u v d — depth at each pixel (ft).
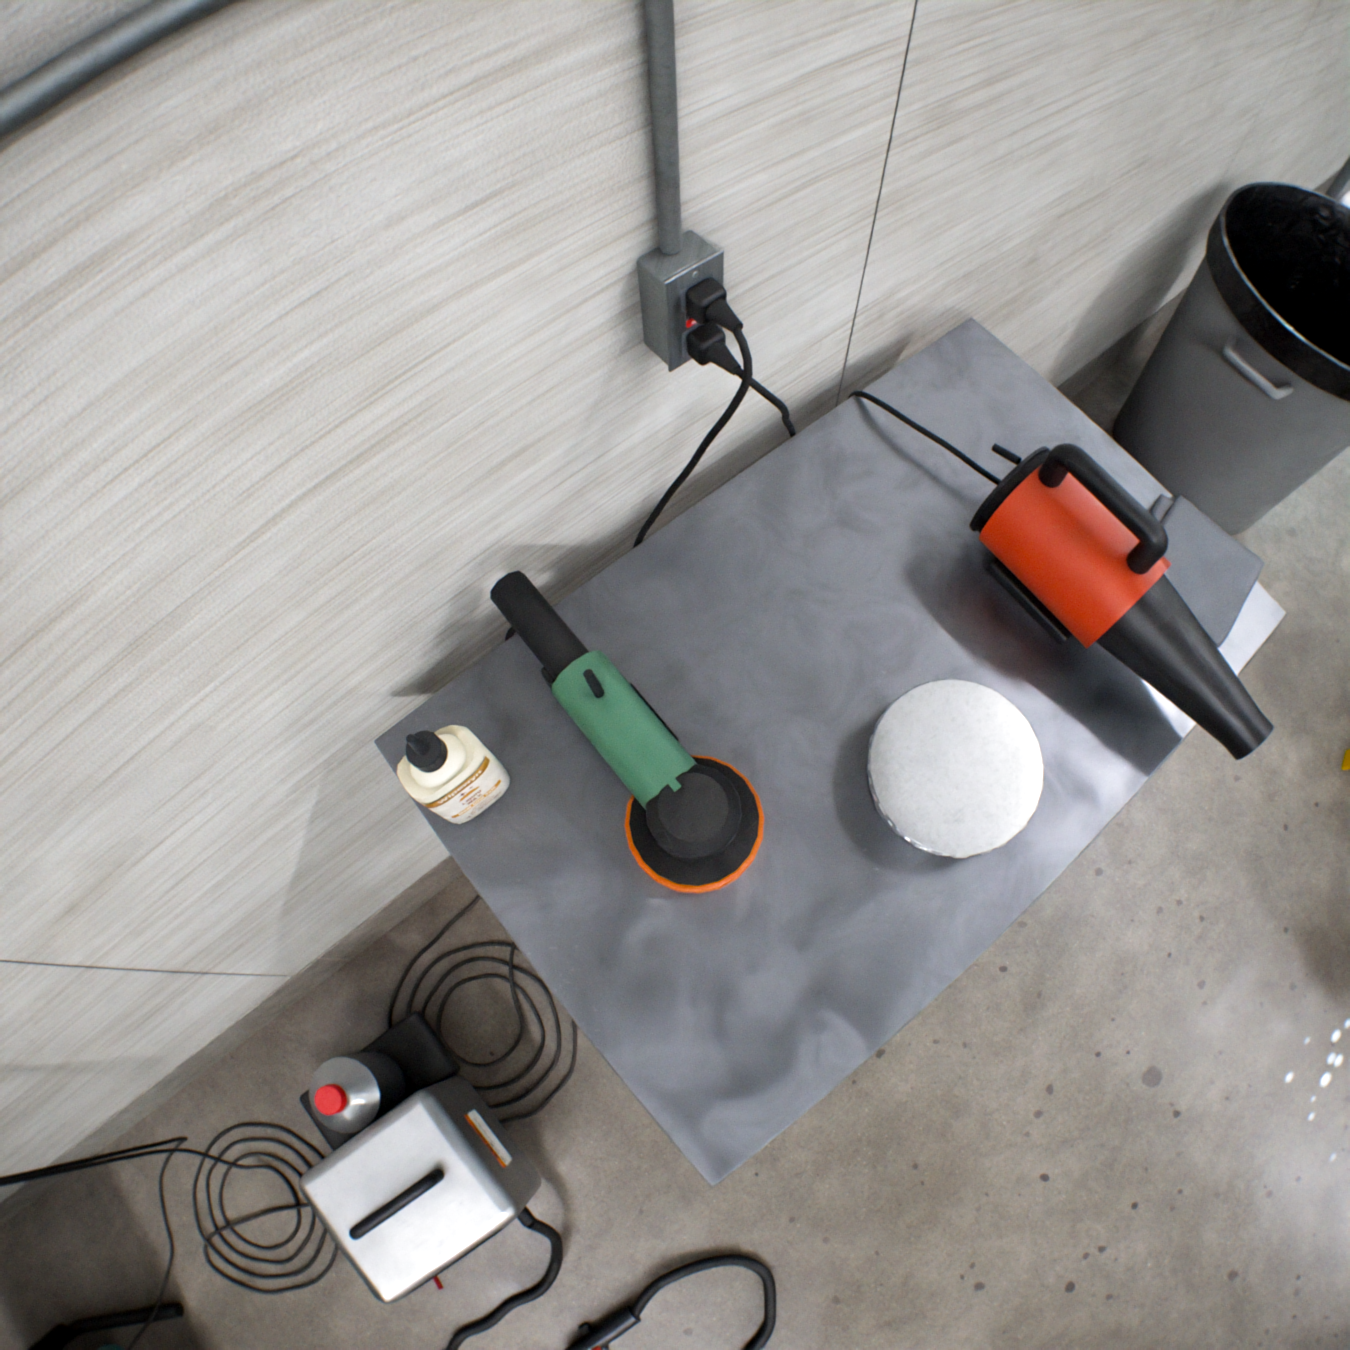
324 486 1.957
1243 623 2.837
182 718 2.207
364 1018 4.958
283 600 2.166
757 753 2.698
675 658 2.815
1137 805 5.375
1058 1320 4.196
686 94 1.709
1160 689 2.520
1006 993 4.970
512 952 5.050
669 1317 4.296
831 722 2.730
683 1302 4.331
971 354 3.271
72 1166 3.053
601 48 1.468
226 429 1.610
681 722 2.737
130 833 2.409
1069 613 2.579
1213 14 2.850
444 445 2.158
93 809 2.183
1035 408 3.174
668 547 2.961
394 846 4.132
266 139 1.185
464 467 2.289
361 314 1.635
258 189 1.250
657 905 2.533
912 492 3.033
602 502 2.963
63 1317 4.113
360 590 2.383
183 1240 4.381
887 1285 4.340
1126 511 2.302
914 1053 4.858
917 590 2.893
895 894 2.532
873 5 1.795
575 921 2.517
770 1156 4.655
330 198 1.365
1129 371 6.702
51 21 0.807
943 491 3.034
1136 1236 4.361
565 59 1.441
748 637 2.838
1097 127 3.077
